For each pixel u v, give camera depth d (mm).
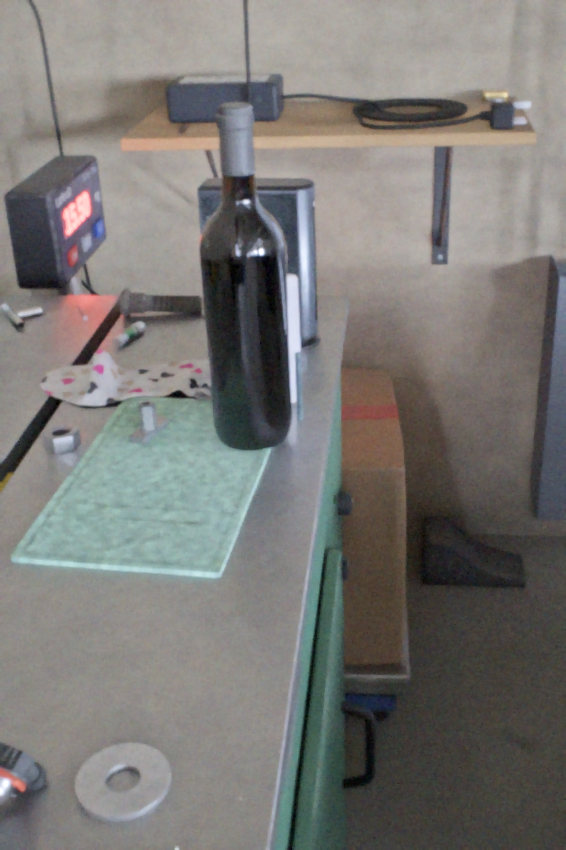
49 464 915
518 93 1709
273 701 632
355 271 1888
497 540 2107
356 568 1529
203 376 1054
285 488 862
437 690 1716
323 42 1702
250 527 810
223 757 592
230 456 907
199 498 844
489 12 1654
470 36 1674
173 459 906
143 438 928
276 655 670
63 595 738
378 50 1699
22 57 1765
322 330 1176
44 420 1030
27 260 1408
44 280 1420
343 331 1178
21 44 1755
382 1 1663
